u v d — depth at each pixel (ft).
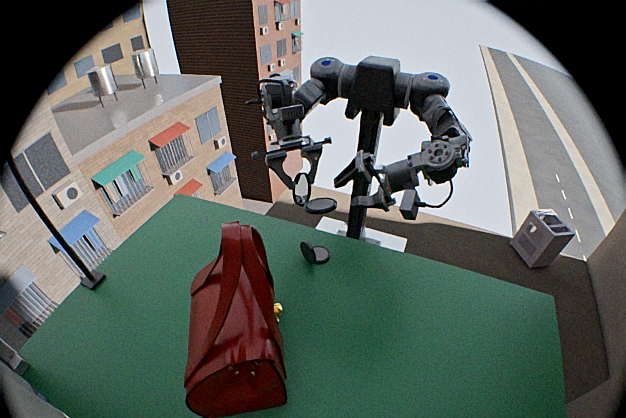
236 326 1.693
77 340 2.334
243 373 1.841
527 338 2.388
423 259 2.977
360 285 2.752
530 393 2.079
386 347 2.345
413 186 1.671
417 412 2.019
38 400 1.705
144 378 2.150
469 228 7.181
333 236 3.189
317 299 2.644
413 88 2.383
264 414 2.009
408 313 2.555
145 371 2.186
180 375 2.176
